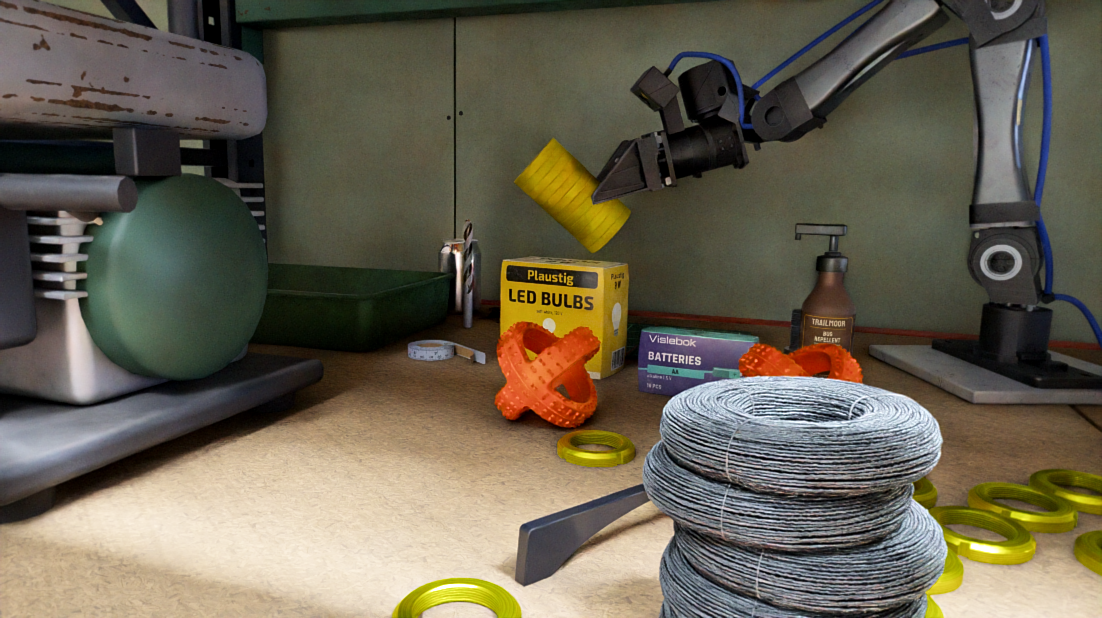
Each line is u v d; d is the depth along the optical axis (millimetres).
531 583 375
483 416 646
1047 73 737
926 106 1077
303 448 561
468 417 643
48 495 448
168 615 343
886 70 1087
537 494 485
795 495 243
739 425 248
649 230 1236
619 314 793
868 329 1076
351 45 1366
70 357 507
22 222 467
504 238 1324
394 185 1380
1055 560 410
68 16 458
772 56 1134
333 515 449
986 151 782
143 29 514
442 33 1305
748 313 1203
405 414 648
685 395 292
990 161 781
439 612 349
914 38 832
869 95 1099
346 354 870
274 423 618
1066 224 1042
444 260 1123
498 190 1314
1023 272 765
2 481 406
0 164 564
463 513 455
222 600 356
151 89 514
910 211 1104
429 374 785
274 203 1474
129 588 365
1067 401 713
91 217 456
